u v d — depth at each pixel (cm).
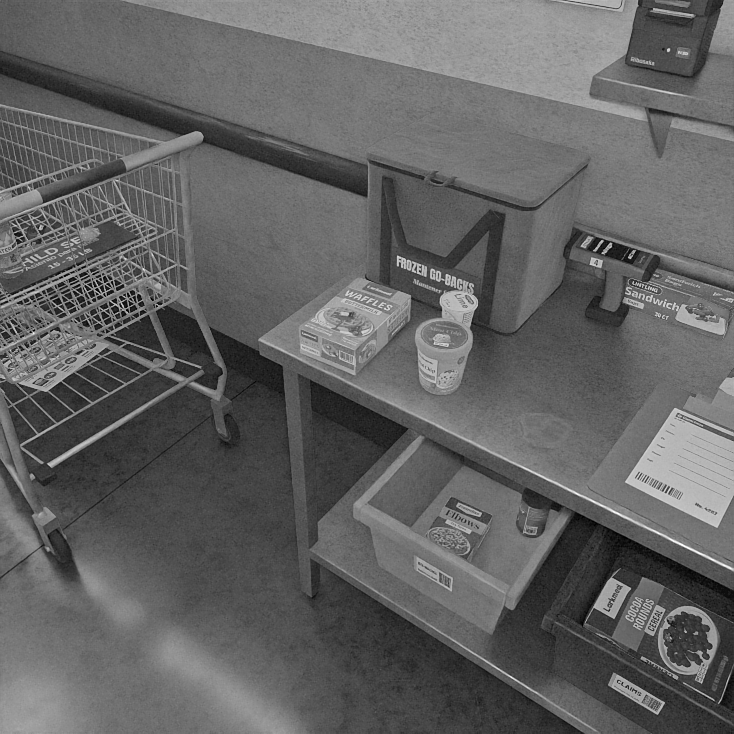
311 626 189.9
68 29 225.1
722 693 146.2
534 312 146.6
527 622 165.3
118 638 187.0
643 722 145.8
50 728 169.4
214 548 208.6
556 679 155.0
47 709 172.8
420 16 153.2
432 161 135.1
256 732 169.0
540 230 130.5
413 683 178.3
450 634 162.9
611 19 131.4
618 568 176.0
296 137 191.9
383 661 182.6
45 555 206.4
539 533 182.4
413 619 167.3
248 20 181.1
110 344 249.7
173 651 184.3
